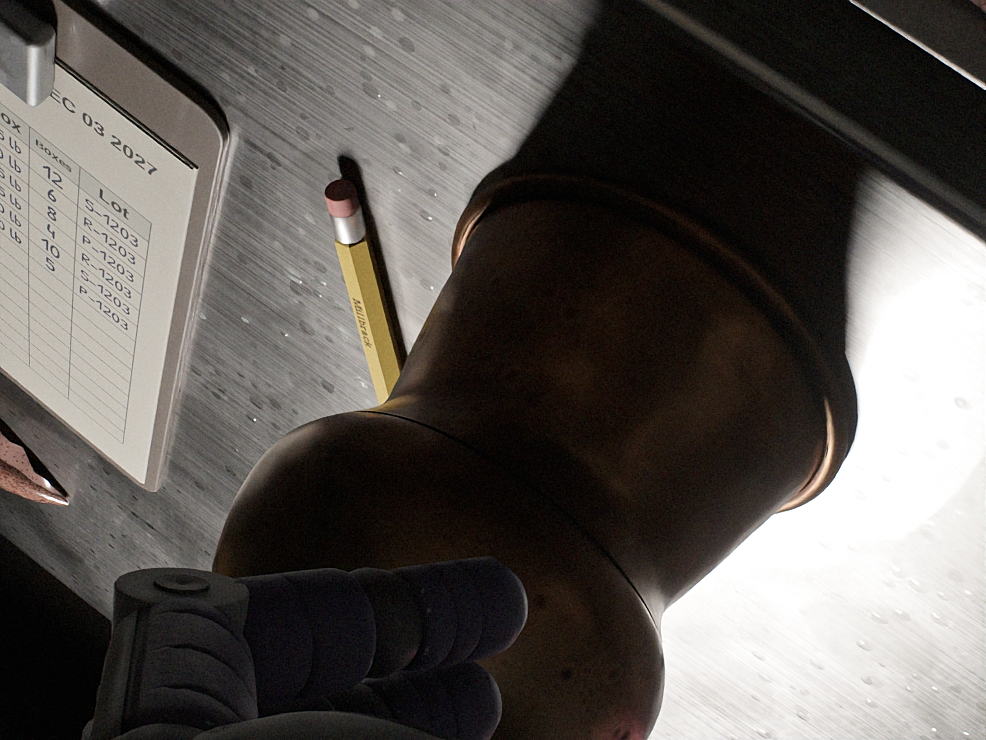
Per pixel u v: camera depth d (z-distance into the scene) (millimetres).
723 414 370
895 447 392
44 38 473
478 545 327
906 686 471
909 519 410
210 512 720
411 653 212
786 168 346
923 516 406
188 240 530
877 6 1063
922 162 328
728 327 371
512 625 223
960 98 339
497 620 221
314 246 491
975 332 346
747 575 479
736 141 349
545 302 373
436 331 389
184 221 520
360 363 529
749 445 376
